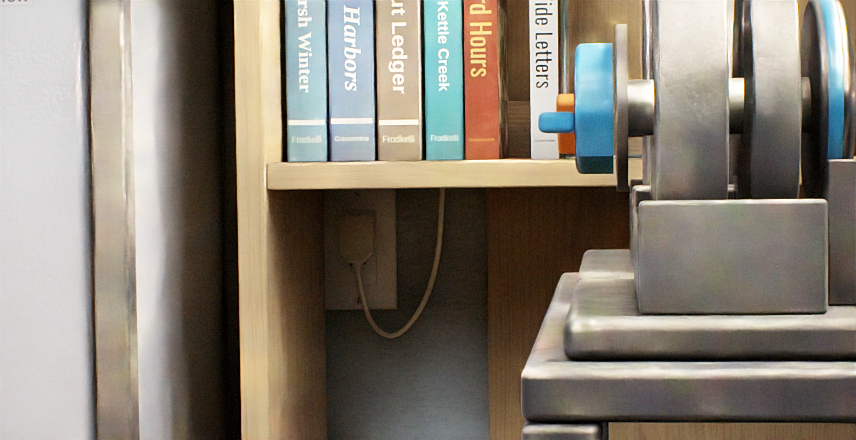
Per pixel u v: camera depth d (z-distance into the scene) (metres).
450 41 1.416
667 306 0.699
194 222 1.527
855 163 0.728
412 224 1.658
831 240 0.730
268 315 1.374
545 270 1.623
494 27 1.410
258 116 1.364
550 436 0.666
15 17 1.219
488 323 1.631
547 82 1.419
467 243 1.654
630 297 0.781
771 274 0.694
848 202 0.729
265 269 1.369
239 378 1.625
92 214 1.229
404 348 1.664
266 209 1.370
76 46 1.216
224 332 1.680
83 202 1.221
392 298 1.657
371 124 1.419
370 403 1.669
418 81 1.414
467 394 1.660
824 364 0.670
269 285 1.379
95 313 1.215
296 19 1.423
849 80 0.733
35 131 1.221
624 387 0.663
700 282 0.697
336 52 1.420
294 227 1.489
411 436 1.667
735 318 0.685
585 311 0.720
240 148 1.366
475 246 1.653
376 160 1.430
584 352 0.687
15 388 1.231
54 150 1.220
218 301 1.617
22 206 1.224
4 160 1.224
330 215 1.659
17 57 1.220
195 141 1.533
